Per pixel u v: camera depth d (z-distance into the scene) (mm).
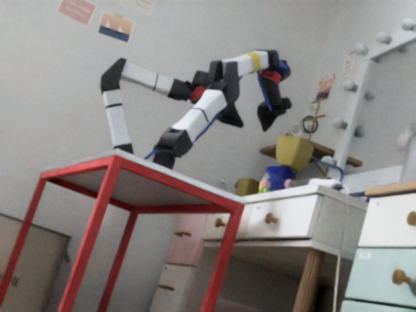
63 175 2393
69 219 3067
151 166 1928
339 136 2918
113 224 3122
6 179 3006
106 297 2730
